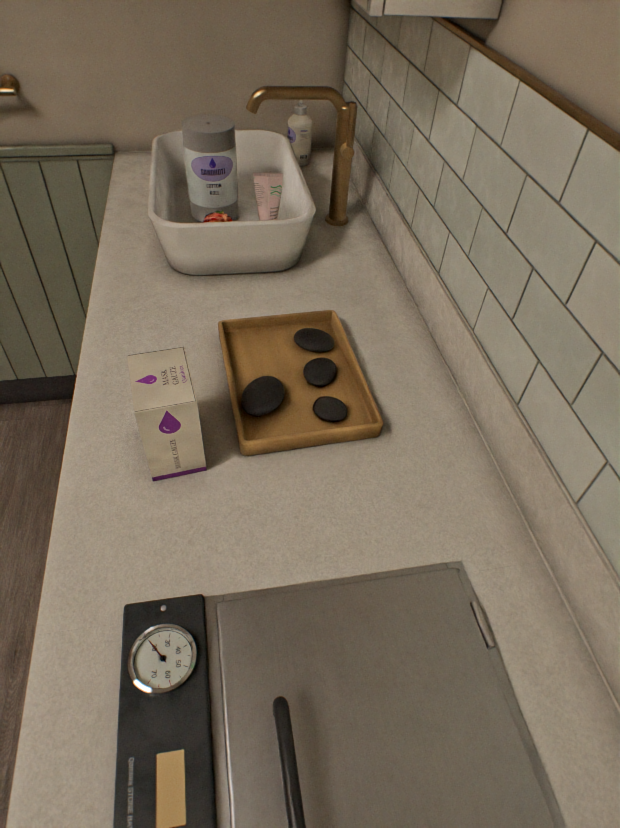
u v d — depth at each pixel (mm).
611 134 484
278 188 1007
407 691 520
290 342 883
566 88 552
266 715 499
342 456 736
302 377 828
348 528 660
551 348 609
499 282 705
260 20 1222
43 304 1646
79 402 776
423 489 706
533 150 605
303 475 711
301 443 731
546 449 636
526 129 614
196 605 567
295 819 413
